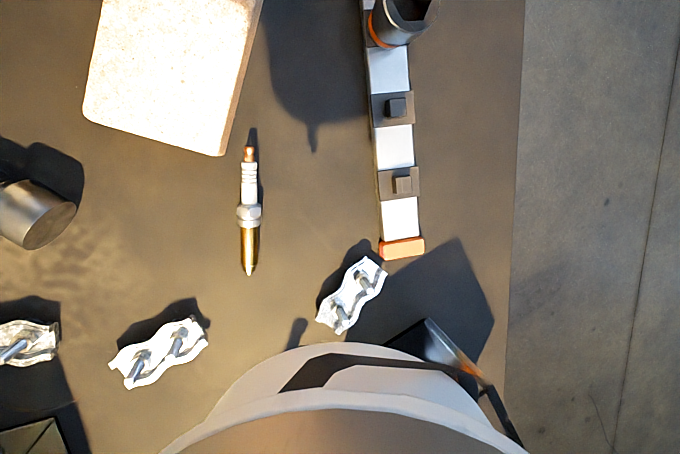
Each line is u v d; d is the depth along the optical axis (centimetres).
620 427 178.2
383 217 22.2
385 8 16.2
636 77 141.2
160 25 15.7
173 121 16.5
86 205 19.2
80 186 18.9
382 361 6.1
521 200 140.4
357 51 20.7
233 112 18.9
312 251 22.4
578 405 168.8
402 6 17.5
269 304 22.5
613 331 164.6
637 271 160.8
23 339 18.7
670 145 151.3
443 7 21.3
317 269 22.7
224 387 22.9
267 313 22.6
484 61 22.5
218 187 20.5
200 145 17.0
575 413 169.4
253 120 20.2
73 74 17.9
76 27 17.6
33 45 17.4
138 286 20.6
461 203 24.1
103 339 20.7
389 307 24.4
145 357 20.3
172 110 16.4
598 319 161.2
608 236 153.4
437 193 23.6
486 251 25.2
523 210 141.5
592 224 150.3
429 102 22.3
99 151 18.8
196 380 22.4
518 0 22.3
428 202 23.5
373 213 22.8
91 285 20.0
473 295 25.7
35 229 16.4
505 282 26.1
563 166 141.6
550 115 136.0
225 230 21.0
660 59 142.0
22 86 17.6
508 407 159.5
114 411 21.6
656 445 186.9
